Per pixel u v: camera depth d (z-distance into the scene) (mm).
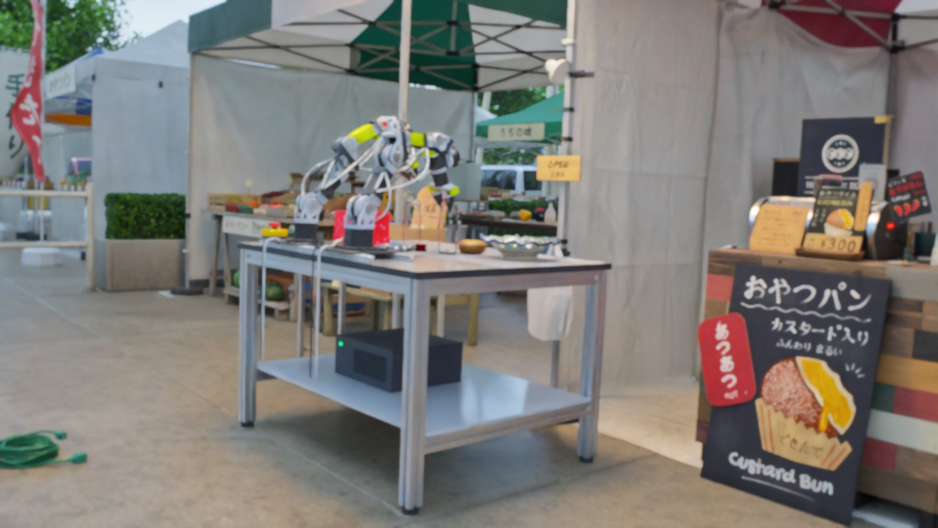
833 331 2445
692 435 3199
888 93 5233
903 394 2331
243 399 3056
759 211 2910
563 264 2644
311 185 7315
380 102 7682
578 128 3385
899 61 5199
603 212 3643
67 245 6325
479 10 7235
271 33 6906
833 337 2442
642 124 3757
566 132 3303
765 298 2634
